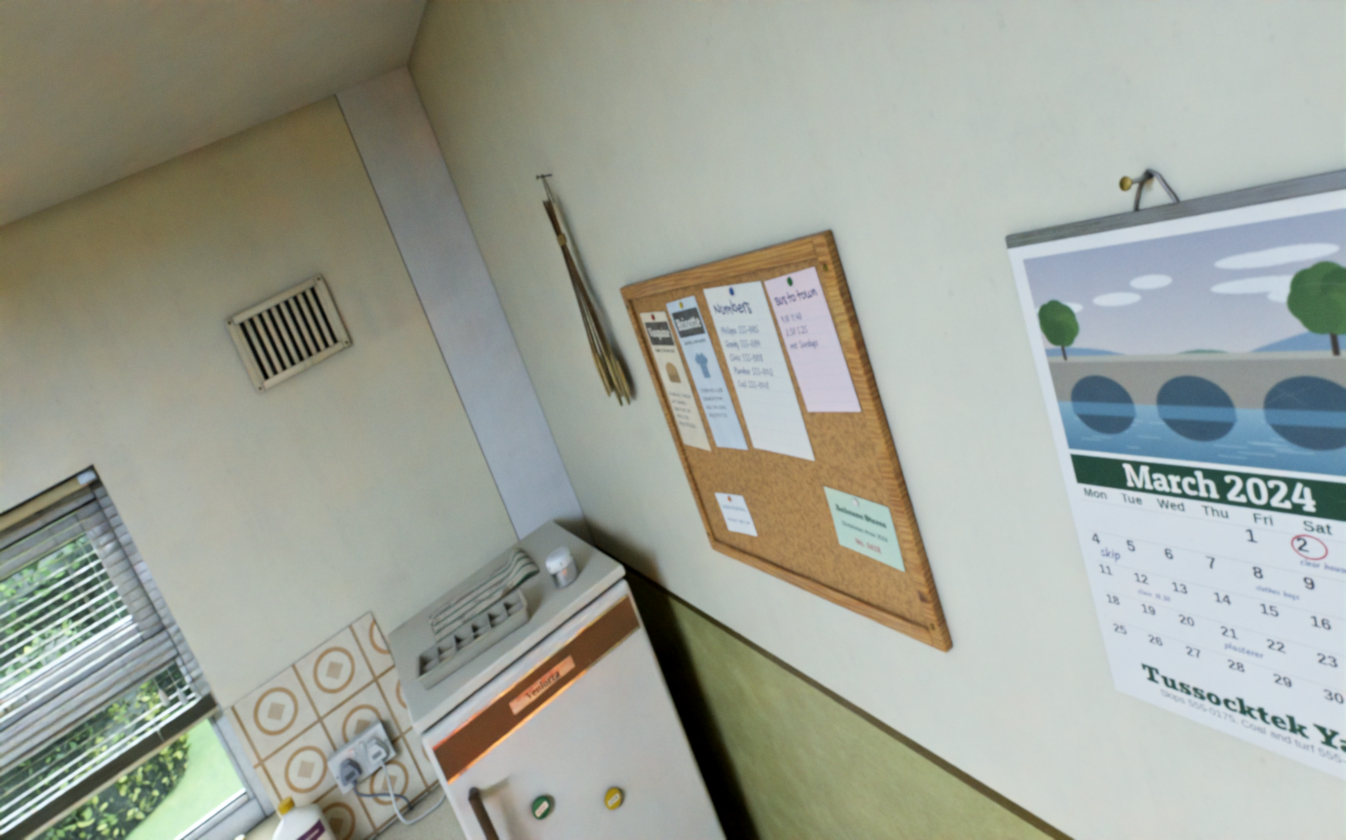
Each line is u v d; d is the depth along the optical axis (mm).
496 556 2120
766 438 1063
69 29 1064
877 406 820
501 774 1525
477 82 1551
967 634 855
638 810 1672
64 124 1322
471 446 2079
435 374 2029
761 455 1097
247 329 1812
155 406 1740
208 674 1804
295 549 1883
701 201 984
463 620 1771
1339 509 471
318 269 1890
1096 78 501
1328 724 531
